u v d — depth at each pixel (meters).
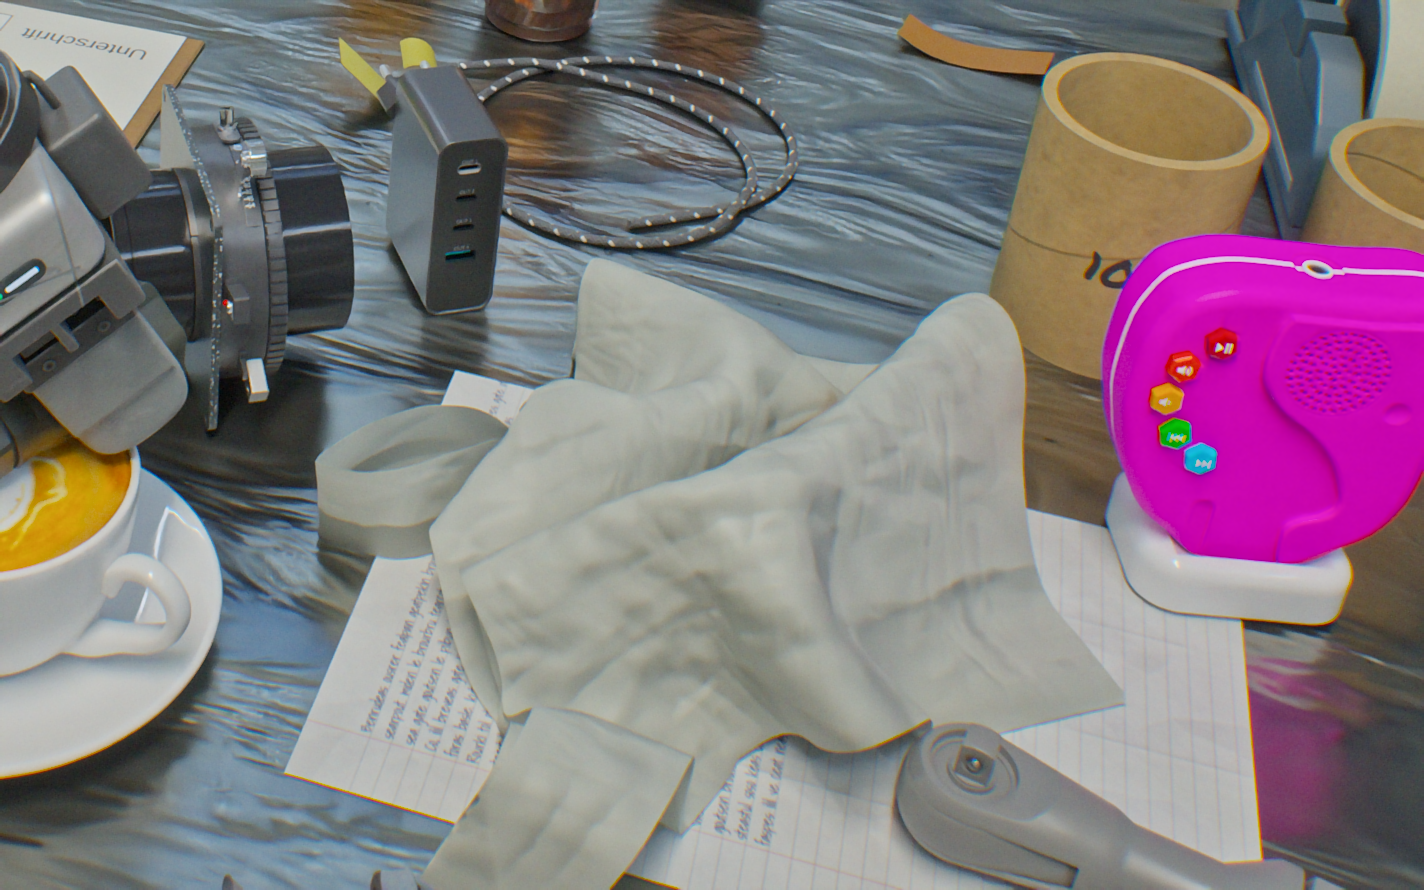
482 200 0.844
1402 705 0.713
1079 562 0.762
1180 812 0.666
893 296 0.898
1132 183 0.814
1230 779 0.679
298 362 0.835
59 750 0.639
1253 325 0.695
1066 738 0.690
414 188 0.862
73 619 0.657
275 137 0.976
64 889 0.617
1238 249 0.712
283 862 0.630
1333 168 0.815
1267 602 0.735
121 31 1.044
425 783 0.658
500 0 1.065
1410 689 0.719
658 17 1.099
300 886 0.623
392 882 0.600
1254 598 0.735
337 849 0.635
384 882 0.599
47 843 0.631
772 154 0.990
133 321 0.641
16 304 0.604
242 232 0.765
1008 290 0.878
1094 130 0.894
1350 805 0.674
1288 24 0.994
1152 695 0.709
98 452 0.665
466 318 0.866
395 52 1.051
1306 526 0.728
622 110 1.016
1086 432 0.827
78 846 0.630
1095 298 0.842
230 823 0.641
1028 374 0.857
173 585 0.649
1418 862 0.656
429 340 0.852
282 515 0.759
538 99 1.020
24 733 0.654
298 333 0.806
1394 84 0.917
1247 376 0.704
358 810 0.648
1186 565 0.734
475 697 0.690
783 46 1.081
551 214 0.936
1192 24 1.130
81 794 0.647
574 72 1.035
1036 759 0.636
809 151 0.995
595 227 0.929
